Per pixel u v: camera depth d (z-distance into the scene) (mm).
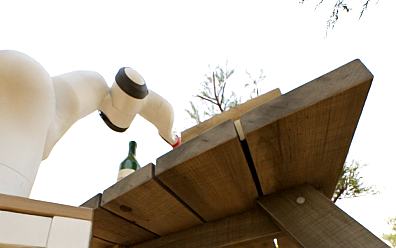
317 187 323
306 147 234
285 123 200
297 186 312
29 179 324
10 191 282
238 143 227
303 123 199
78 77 427
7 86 275
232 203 366
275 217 320
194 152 245
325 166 270
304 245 283
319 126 203
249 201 362
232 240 395
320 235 274
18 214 156
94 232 452
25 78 281
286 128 206
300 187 309
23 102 296
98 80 475
